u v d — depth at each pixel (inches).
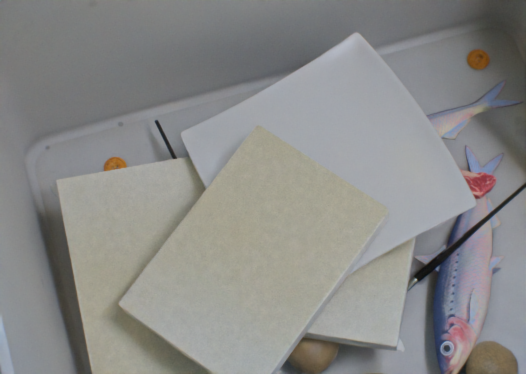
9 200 42.44
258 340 43.10
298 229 44.35
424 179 45.72
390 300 44.63
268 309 43.44
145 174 46.88
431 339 46.73
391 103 46.86
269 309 43.44
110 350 45.06
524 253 48.07
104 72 47.25
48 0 42.55
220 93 50.73
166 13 45.17
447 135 48.35
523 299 47.34
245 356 42.95
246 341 43.12
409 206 45.39
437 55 51.50
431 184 45.60
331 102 47.35
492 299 47.34
